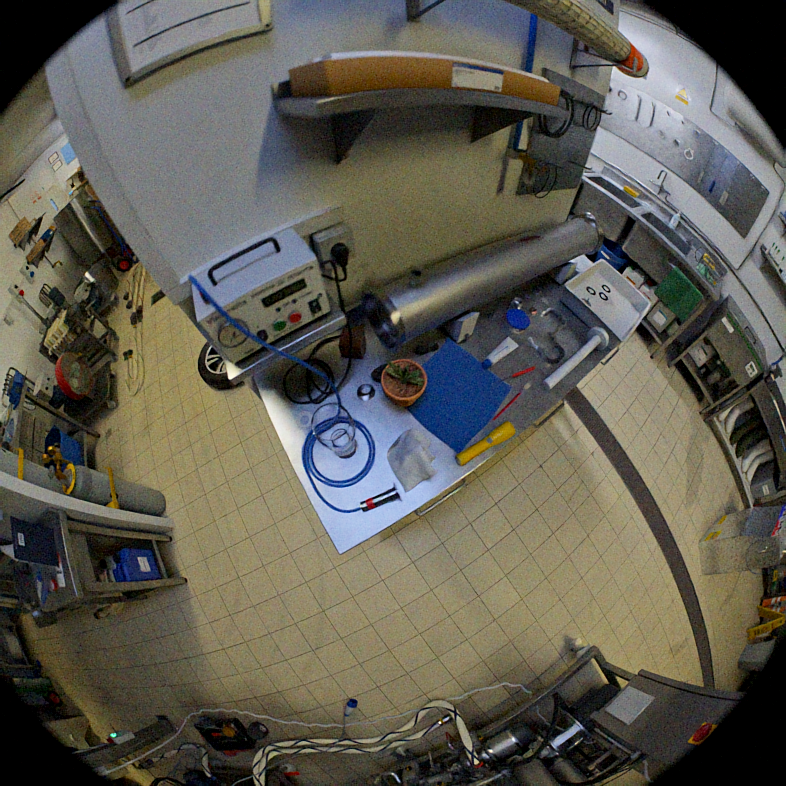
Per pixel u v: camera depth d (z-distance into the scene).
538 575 1.197
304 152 0.403
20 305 1.142
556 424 1.564
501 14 0.179
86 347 2.152
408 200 0.620
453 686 0.952
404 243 0.741
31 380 1.265
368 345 0.834
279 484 1.495
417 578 1.253
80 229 1.892
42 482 0.637
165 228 0.367
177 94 0.186
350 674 1.017
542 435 1.541
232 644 1.070
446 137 0.495
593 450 1.470
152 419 1.705
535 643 1.016
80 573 0.573
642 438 1.464
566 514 1.325
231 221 0.442
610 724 0.322
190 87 0.189
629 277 1.659
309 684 0.981
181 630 1.072
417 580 1.248
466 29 0.230
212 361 1.763
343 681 0.996
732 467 1.202
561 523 1.307
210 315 0.407
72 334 1.491
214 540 1.349
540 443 1.521
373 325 0.775
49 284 1.659
